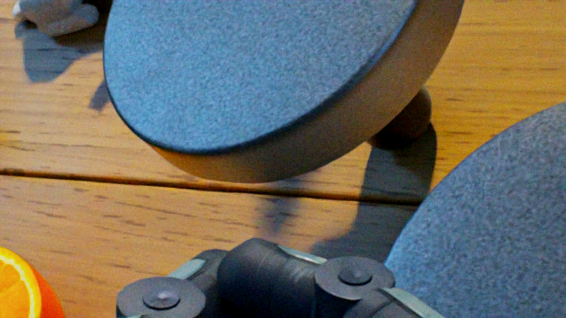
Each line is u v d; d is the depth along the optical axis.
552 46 0.476
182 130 0.410
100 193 0.568
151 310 0.272
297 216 0.502
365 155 0.498
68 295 0.549
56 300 0.512
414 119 0.473
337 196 0.498
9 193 0.601
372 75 0.383
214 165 0.406
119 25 0.451
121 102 0.432
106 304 0.534
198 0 0.435
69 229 0.568
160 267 0.528
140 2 0.451
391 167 0.489
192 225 0.529
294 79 0.394
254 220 0.513
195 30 0.429
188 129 0.408
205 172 0.414
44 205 0.584
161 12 0.442
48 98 0.619
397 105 0.398
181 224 0.533
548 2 0.486
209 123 0.404
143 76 0.432
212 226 0.523
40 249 0.572
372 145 0.483
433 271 0.334
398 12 0.384
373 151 0.497
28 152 0.608
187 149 0.405
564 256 0.316
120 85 0.436
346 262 0.272
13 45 0.655
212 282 0.284
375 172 0.492
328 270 0.269
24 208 0.590
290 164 0.399
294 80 0.393
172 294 0.277
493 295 0.321
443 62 0.500
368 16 0.389
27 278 0.504
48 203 0.583
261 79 0.401
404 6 0.383
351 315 0.260
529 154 0.335
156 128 0.416
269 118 0.392
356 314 0.259
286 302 0.269
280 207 0.509
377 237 0.477
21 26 0.659
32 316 0.493
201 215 0.529
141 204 0.551
